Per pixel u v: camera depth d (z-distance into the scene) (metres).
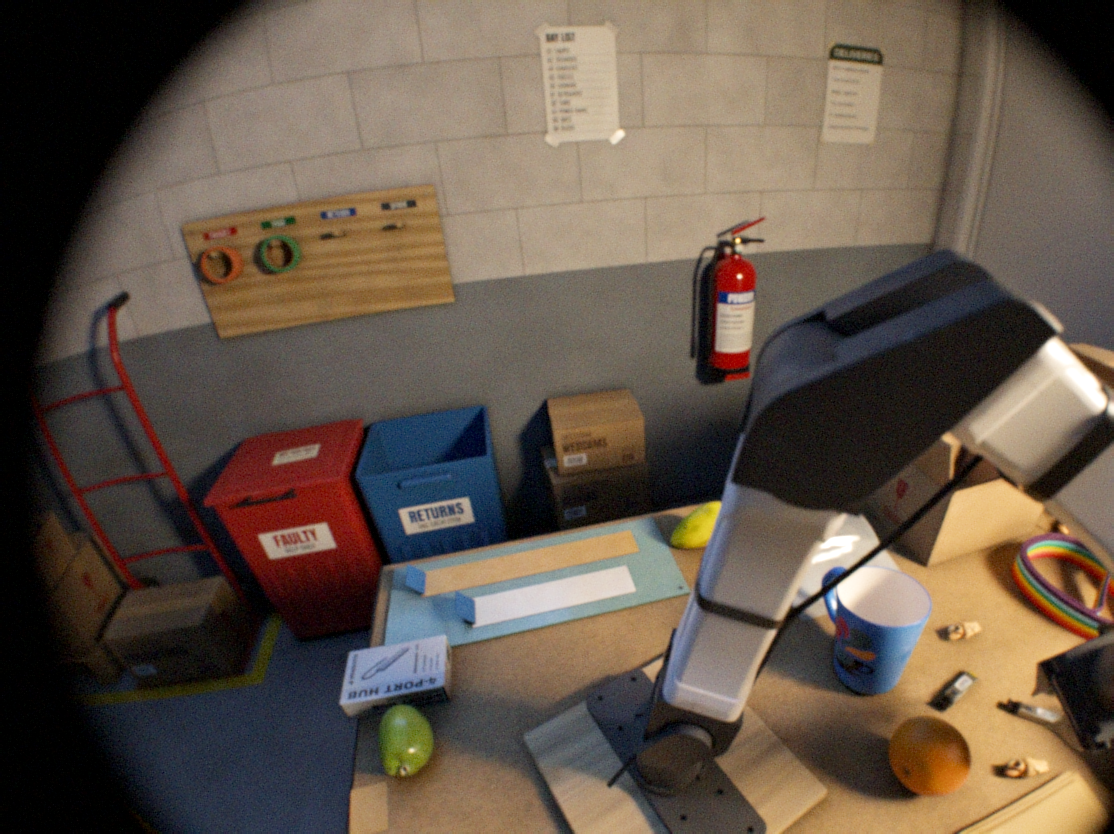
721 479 2.256
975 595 0.629
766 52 1.442
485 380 1.760
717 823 0.413
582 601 0.652
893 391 0.194
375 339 1.598
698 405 2.029
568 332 1.747
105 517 1.625
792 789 0.442
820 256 1.834
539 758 0.479
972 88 1.558
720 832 0.407
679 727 0.366
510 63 1.310
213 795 1.215
